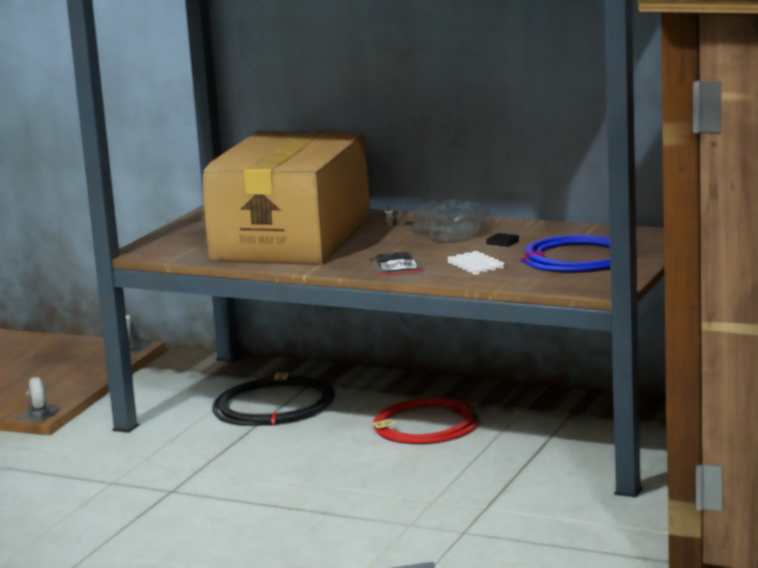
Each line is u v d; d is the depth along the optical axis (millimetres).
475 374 3343
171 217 3518
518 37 3113
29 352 3562
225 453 3073
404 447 3052
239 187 2998
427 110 3225
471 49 3156
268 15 3300
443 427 3125
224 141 3418
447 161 3238
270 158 3057
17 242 3692
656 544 2655
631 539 2675
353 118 3291
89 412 3290
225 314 3473
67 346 3582
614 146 2656
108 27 3449
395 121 3257
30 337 3647
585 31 3060
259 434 3144
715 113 2250
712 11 2182
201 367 3479
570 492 2843
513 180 3196
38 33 3519
